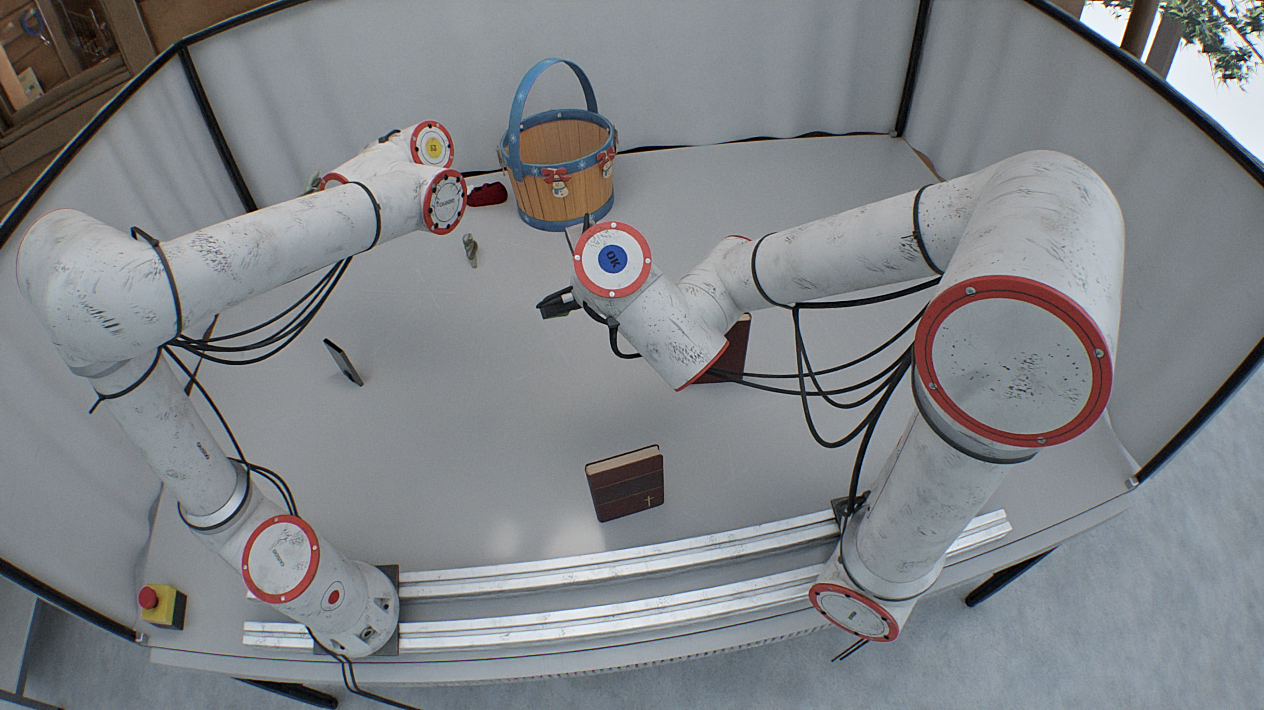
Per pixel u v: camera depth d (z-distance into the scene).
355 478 0.935
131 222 0.910
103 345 0.330
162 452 0.494
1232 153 0.531
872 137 1.584
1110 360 0.225
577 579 0.781
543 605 0.794
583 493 0.914
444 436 0.990
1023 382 0.270
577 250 0.595
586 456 0.958
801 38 1.351
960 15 1.183
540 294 1.206
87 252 0.317
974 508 0.398
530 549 0.853
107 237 0.338
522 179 1.226
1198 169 0.632
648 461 0.778
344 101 1.278
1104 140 0.848
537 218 1.323
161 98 0.990
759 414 0.997
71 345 0.321
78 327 0.312
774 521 0.827
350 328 1.168
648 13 1.274
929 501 0.403
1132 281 0.840
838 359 1.065
